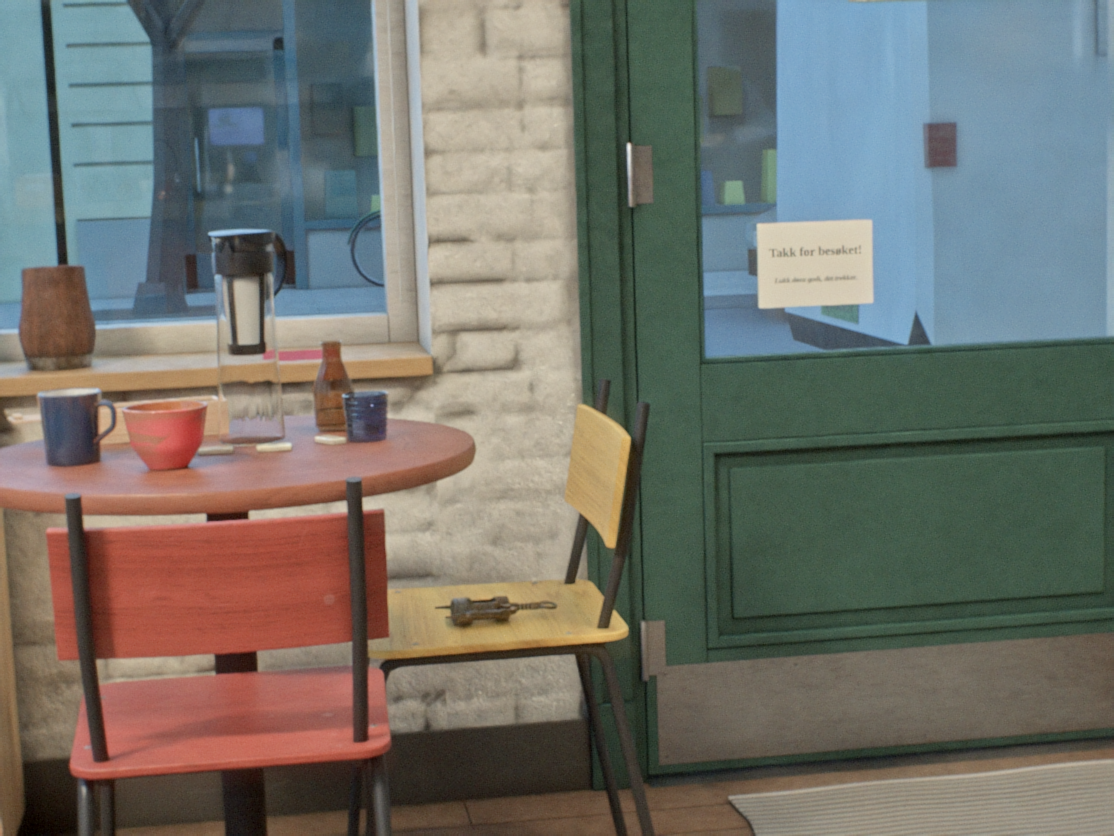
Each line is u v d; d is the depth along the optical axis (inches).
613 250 132.42
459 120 130.55
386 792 90.04
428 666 135.00
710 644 137.92
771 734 139.64
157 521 130.86
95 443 101.73
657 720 138.21
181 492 91.89
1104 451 141.04
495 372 133.25
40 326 128.70
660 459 135.74
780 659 138.99
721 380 135.69
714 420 135.99
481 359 132.75
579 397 134.07
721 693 138.64
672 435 135.65
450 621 112.54
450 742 135.34
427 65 129.69
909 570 139.89
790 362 136.29
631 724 136.71
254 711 95.32
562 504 134.95
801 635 138.89
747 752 139.53
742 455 137.11
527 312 132.72
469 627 110.95
